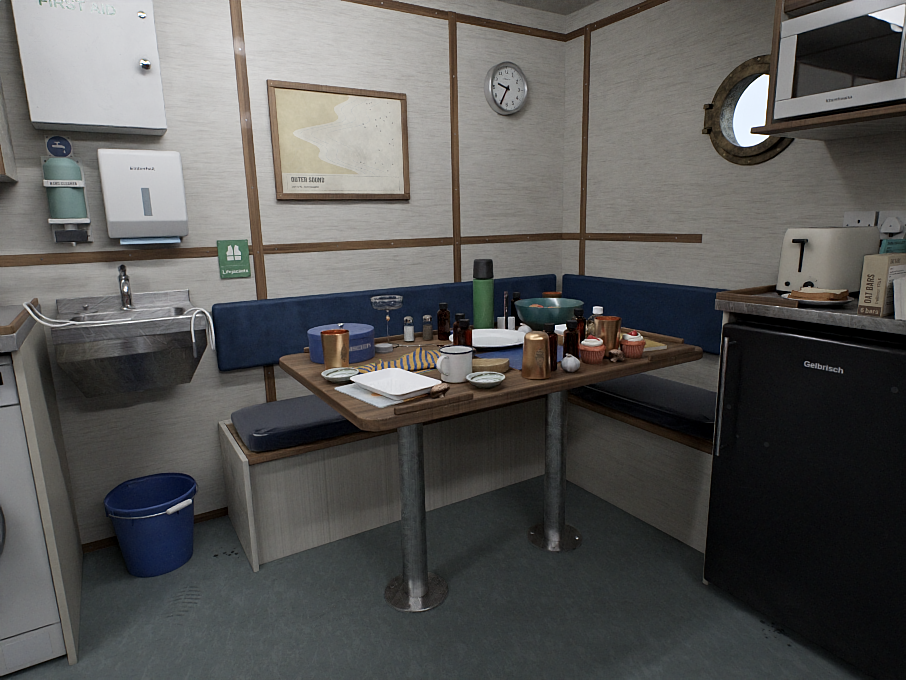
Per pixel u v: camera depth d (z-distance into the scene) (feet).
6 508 4.631
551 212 9.512
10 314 5.284
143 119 5.861
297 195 7.222
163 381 6.147
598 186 8.884
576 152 9.193
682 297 7.625
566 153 9.388
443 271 8.610
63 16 5.392
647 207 8.144
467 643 5.137
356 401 4.290
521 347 5.870
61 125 5.621
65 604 4.883
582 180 9.140
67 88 5.496
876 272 4.147
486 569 6.217
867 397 4.266
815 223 6.263
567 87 9.183
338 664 4.927
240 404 7.354
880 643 4.403
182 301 6.741
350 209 7.693
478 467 7.814
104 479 6.675
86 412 6.468
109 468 6.684
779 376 4.816
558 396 6.318
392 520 7.223
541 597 5.737
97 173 6.153
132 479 6.645
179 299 6.721
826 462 4.577
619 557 6.380
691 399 6.942
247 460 6.016
